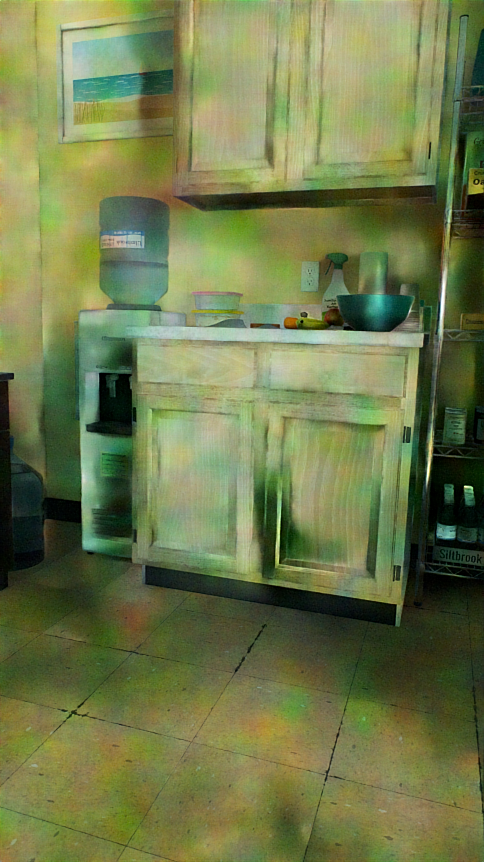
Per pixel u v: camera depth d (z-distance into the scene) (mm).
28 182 2677
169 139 2532
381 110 1969
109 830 1152
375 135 1986
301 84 2052
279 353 1875
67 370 2841
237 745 1397
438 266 2286
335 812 1210
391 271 2339
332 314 2220
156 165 2566
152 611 2043
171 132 2505
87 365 2389
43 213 2761
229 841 1135
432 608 2122
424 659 1788
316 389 1856
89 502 2478
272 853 1111
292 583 1994
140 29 2497
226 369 1935
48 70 2653
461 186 2223
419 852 1122
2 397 2057
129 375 2464
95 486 2458
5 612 2008
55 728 1438
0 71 2465
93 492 2465
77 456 2892
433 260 2288
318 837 1149
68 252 2751
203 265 2566
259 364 1921
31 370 2795
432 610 2107
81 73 2602
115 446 2403
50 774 1291
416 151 1954
